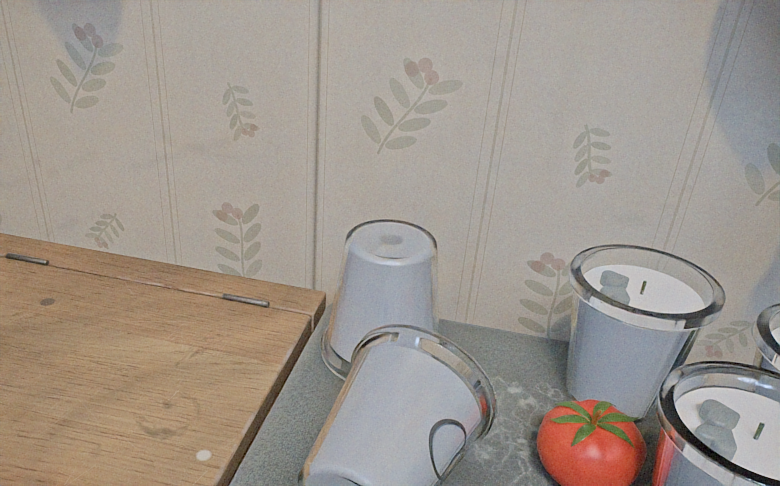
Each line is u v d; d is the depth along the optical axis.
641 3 0.431
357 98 0.510
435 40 0.475
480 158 0.507
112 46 0.541
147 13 0.520
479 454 0.422
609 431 0.379
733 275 0.500
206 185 0.581
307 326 0.545
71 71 0.562
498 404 0.463
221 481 0.409
